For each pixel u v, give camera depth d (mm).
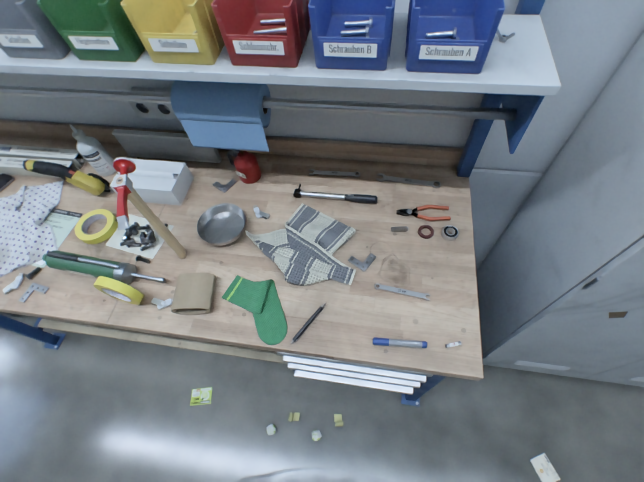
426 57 605
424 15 724
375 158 1188
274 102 823
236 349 1620
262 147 907
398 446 1531
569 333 1153
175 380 1733
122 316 959
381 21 727
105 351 1831
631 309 941
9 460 1593
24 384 1767
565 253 980
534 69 620
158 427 1627
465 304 919
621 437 1499
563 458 1473
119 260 1055
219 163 1243
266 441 1571
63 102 1216
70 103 1215
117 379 1753
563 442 1502
